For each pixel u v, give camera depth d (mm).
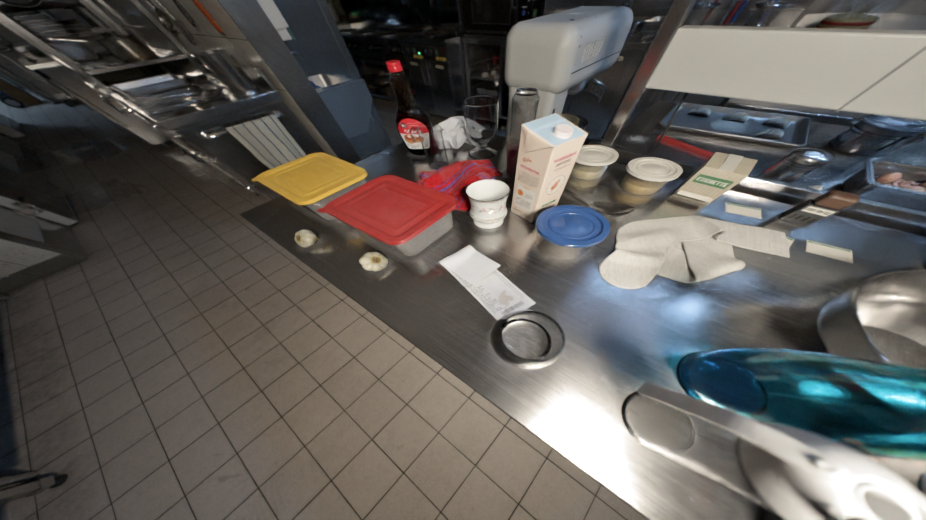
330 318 1261
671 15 384
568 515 771
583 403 283
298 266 1504
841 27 1144
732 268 373
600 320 347
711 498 229
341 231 497
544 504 789
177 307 1353
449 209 396
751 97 408
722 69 400
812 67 351
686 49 404
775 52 358
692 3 367
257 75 1065
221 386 1074
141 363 1159
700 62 407
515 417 278
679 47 406
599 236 357
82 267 1593
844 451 129
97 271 1563
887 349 303
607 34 618
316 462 888
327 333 1210
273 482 858
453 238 468
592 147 558
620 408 278
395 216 393
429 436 920
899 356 297
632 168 490
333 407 999
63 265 1585
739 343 317
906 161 595
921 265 377
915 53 302
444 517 782
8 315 1380
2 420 1031
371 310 376
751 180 499
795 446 133
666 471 243
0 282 1450
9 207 1634
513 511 784
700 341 321
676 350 316
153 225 1842
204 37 1099
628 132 767
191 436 959
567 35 537
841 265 385
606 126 1914
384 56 2420
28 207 1667
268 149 1195
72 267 1598
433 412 969
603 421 271
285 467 883
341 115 1368
